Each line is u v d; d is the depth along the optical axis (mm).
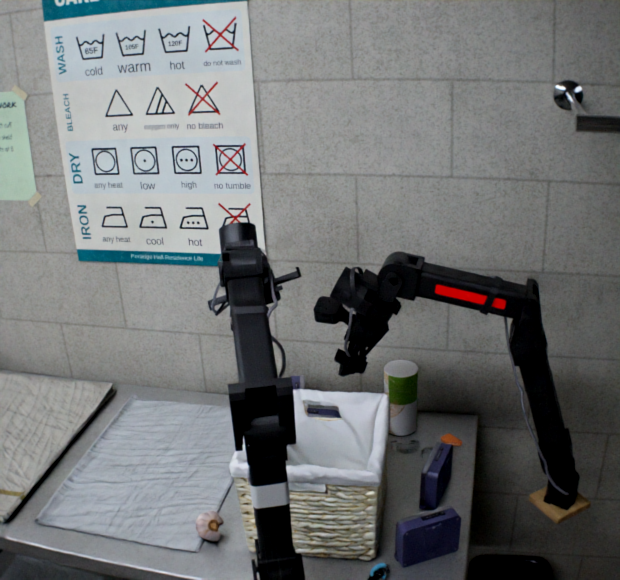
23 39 1568
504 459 1726
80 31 1524
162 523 1368
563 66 1327
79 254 1768
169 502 1427
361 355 1329
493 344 1607
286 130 1518
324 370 1741
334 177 1537
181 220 1660
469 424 1632
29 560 2117
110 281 1784
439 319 1614
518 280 1531
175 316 1780
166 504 1421
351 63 1427
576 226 1451
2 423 1707
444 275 1211
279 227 1615
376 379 1717
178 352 1823
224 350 1786
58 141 1657
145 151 1610
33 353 1949
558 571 1835
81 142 1638
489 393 1661
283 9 1412
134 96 1560
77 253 1774
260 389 943
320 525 1235
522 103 1377
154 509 1407
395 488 1442
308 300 1673
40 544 1317
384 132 1471
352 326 1327
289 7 1407
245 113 1518
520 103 1378
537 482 1731
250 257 1084
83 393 1818
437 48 1374
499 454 1723
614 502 1703
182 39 1481
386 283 1228
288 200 1583
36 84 1609
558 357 1582
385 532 1324
